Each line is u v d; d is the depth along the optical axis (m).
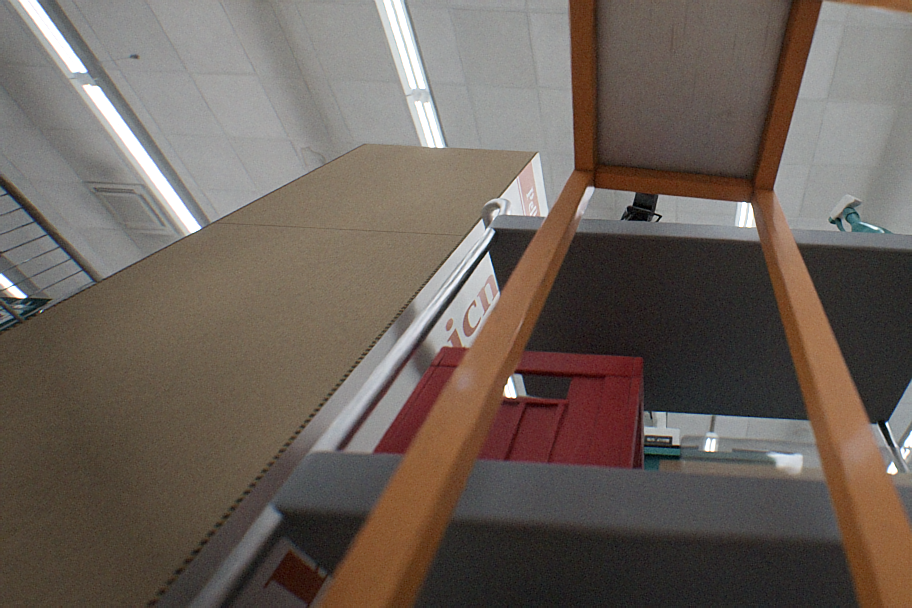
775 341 0.705
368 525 0.194
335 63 2.892
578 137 0.523
